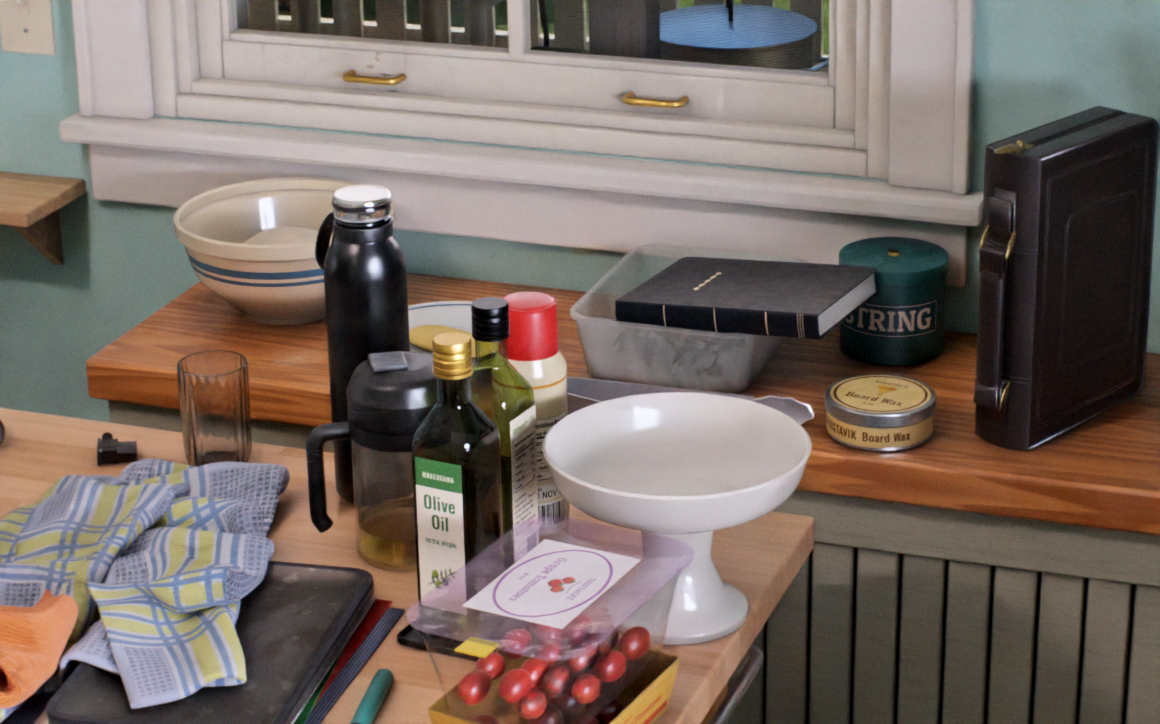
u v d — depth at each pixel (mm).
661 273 2589
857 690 2474
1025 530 2351
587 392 2494
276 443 2596
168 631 2071
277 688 1999
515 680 1877
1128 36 2495
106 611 2069
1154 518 2284
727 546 2263
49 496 2356
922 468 2345
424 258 2844
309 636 2080
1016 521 2351
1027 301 2316
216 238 2778
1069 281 2346
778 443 2142
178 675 1997
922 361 2571
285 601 2138
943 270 2554
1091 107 2532
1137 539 2316
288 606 2130
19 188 2929
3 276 3046
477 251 2819
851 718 2499
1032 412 2354
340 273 2269
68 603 2072
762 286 2512
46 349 3061
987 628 2407
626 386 2479
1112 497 2291
